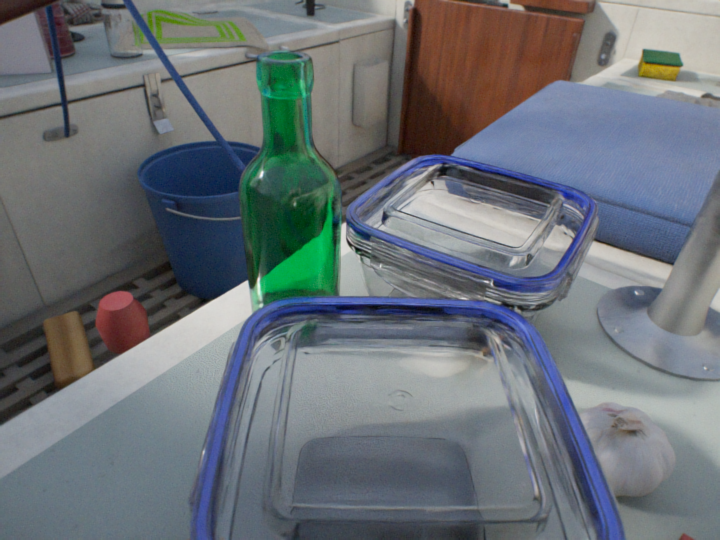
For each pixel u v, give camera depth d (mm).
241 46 1087
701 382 347
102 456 284
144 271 1039
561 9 1135
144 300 991
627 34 1122
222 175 1043
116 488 269
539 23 1171
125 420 304
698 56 1062
